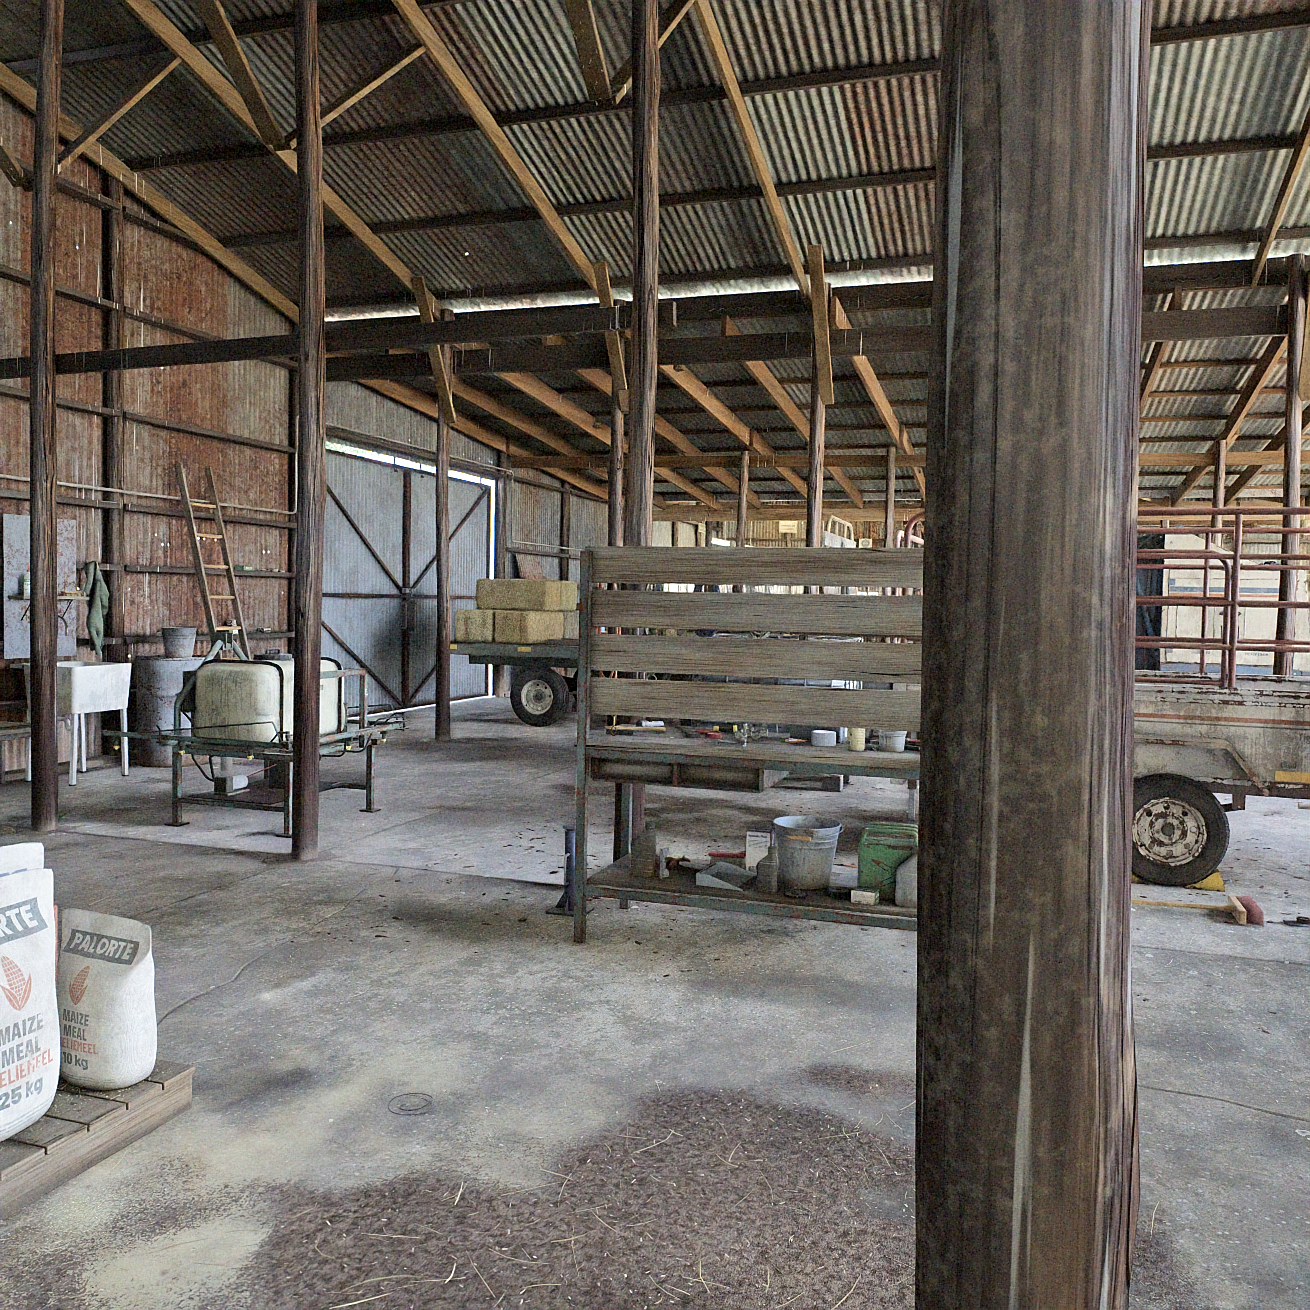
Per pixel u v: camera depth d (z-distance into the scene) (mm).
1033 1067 734
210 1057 3458
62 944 3054
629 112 8010
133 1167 2791
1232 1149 3002
